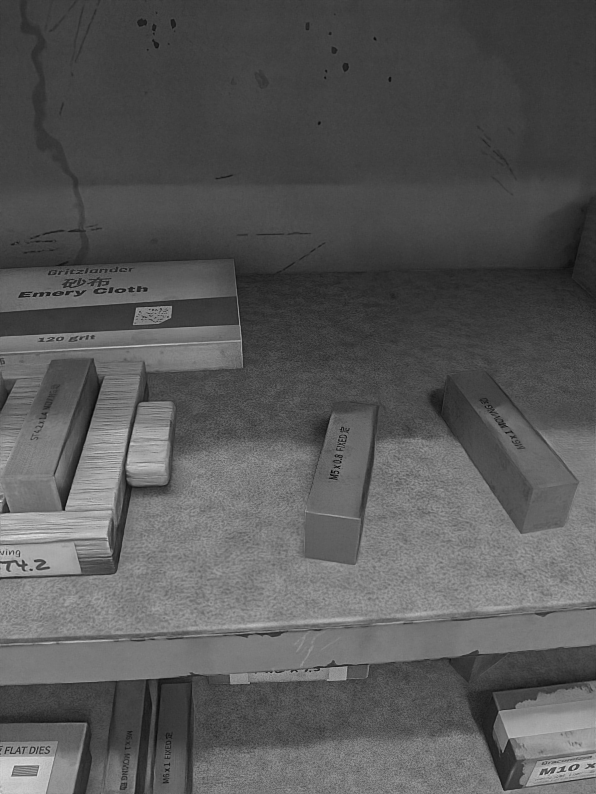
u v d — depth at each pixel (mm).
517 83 521
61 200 542
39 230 554
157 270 536
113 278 523
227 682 586
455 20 492
